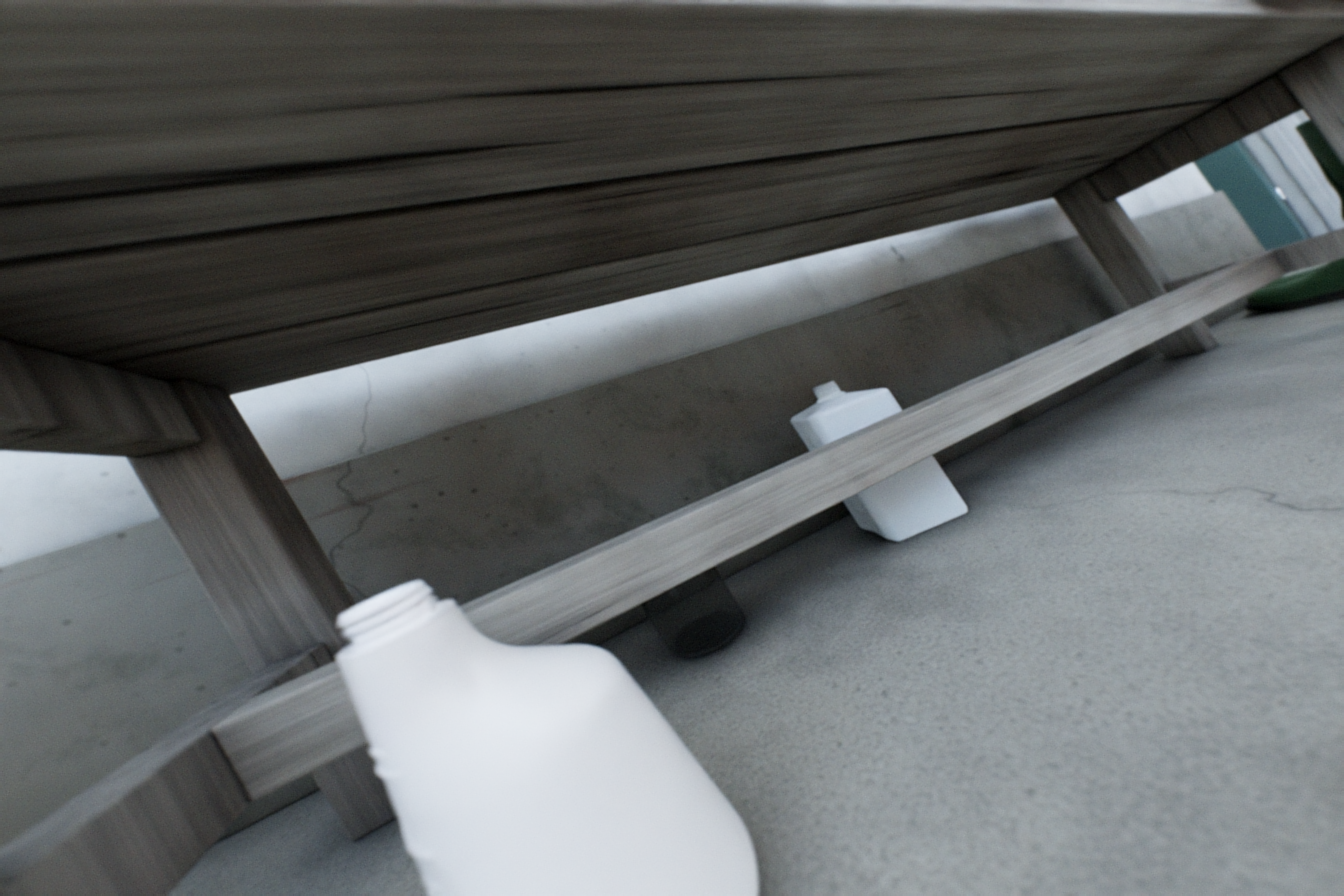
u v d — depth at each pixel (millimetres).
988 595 300
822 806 196
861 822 183
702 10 178
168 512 294
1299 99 531
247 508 307
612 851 134
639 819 143
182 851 162
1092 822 155
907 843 169
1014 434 645
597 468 484
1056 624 252
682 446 517
